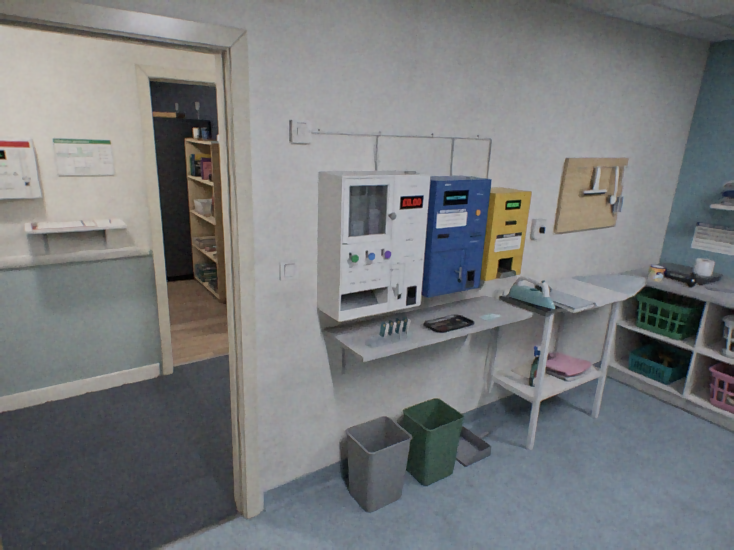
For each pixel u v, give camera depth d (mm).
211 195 5654
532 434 2914
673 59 3355
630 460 2902
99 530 2262
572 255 3315
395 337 2264
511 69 2557
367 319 2458
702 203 3711
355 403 2562
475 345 2992
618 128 3220
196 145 5422
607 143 3197
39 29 1504
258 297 2087
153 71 3086
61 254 3068
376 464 2319
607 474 2771
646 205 3674
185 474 2628
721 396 3312
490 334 3045
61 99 2880
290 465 2427
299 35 1895
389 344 2187
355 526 2329
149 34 1608
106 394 3360
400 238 2181
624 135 3278
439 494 2555
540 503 2528
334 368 2422
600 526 2403
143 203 3262
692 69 3519
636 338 4007
